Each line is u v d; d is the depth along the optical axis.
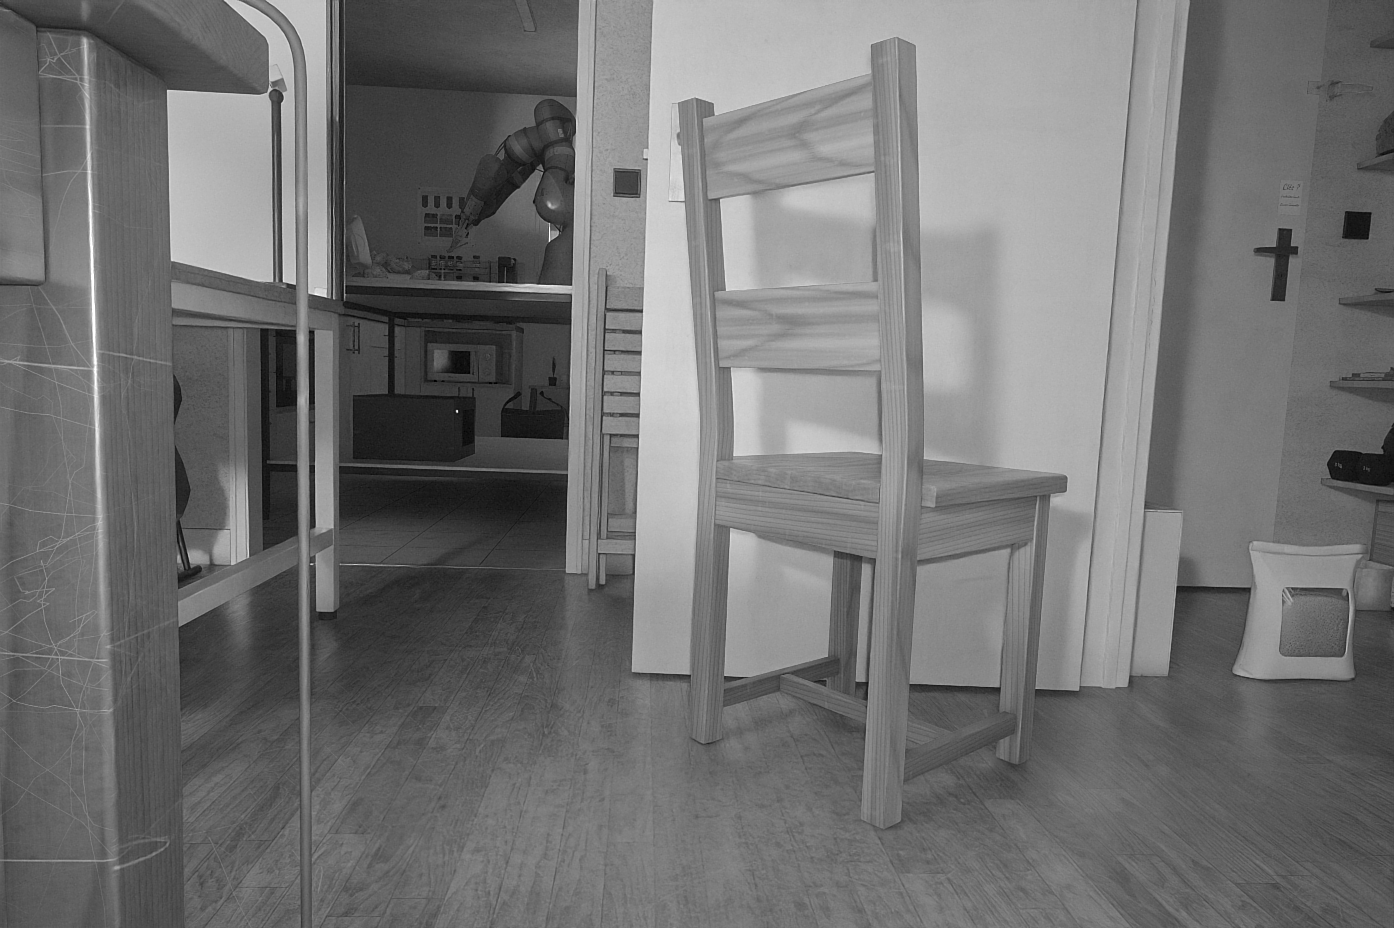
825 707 1.553
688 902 1.062
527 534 3.404
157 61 0.357
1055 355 1.771
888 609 1.221
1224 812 1.343
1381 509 2.831
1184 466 2.832
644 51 2.633
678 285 1.767
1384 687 1.962
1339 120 2.763
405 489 4.515
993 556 1.813
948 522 1.275
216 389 2.668
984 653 1.834
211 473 2.693
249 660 1.858
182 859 0.408
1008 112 1.725
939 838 1.234
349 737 1.494
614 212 2.676
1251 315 2.793
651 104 1.733
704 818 1.265
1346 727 1.713
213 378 2.664
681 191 1.745
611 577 2.739
